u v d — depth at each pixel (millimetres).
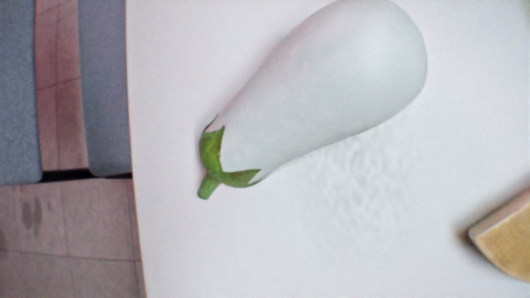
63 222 1356
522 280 212
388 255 268
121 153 667
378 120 225
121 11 675
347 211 278
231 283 308
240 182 263
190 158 322
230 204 309
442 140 257
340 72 205
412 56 205
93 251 1303
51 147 1380
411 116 264
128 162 664
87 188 1312
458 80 253
